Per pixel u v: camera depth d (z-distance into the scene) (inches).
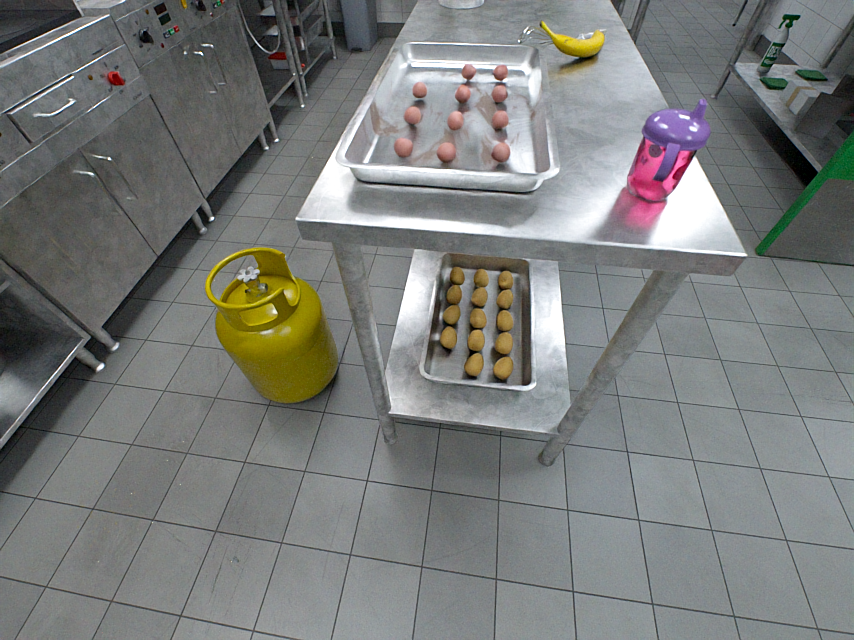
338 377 55.96
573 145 25.87
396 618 38.77
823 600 38.79
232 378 56.16
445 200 22.33
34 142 43.26
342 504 45.46
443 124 27.92
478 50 33.83
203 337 60.79
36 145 43.50
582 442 49.46
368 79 121.53
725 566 40.86
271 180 87.53
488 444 49.54
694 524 43.40
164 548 42.90
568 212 21.46
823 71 98.91
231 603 39.73
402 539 43.11
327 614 39.06
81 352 53.79
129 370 57.30
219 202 82.77
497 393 44.14
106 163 52.53
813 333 59.10
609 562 41.36
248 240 74.91
